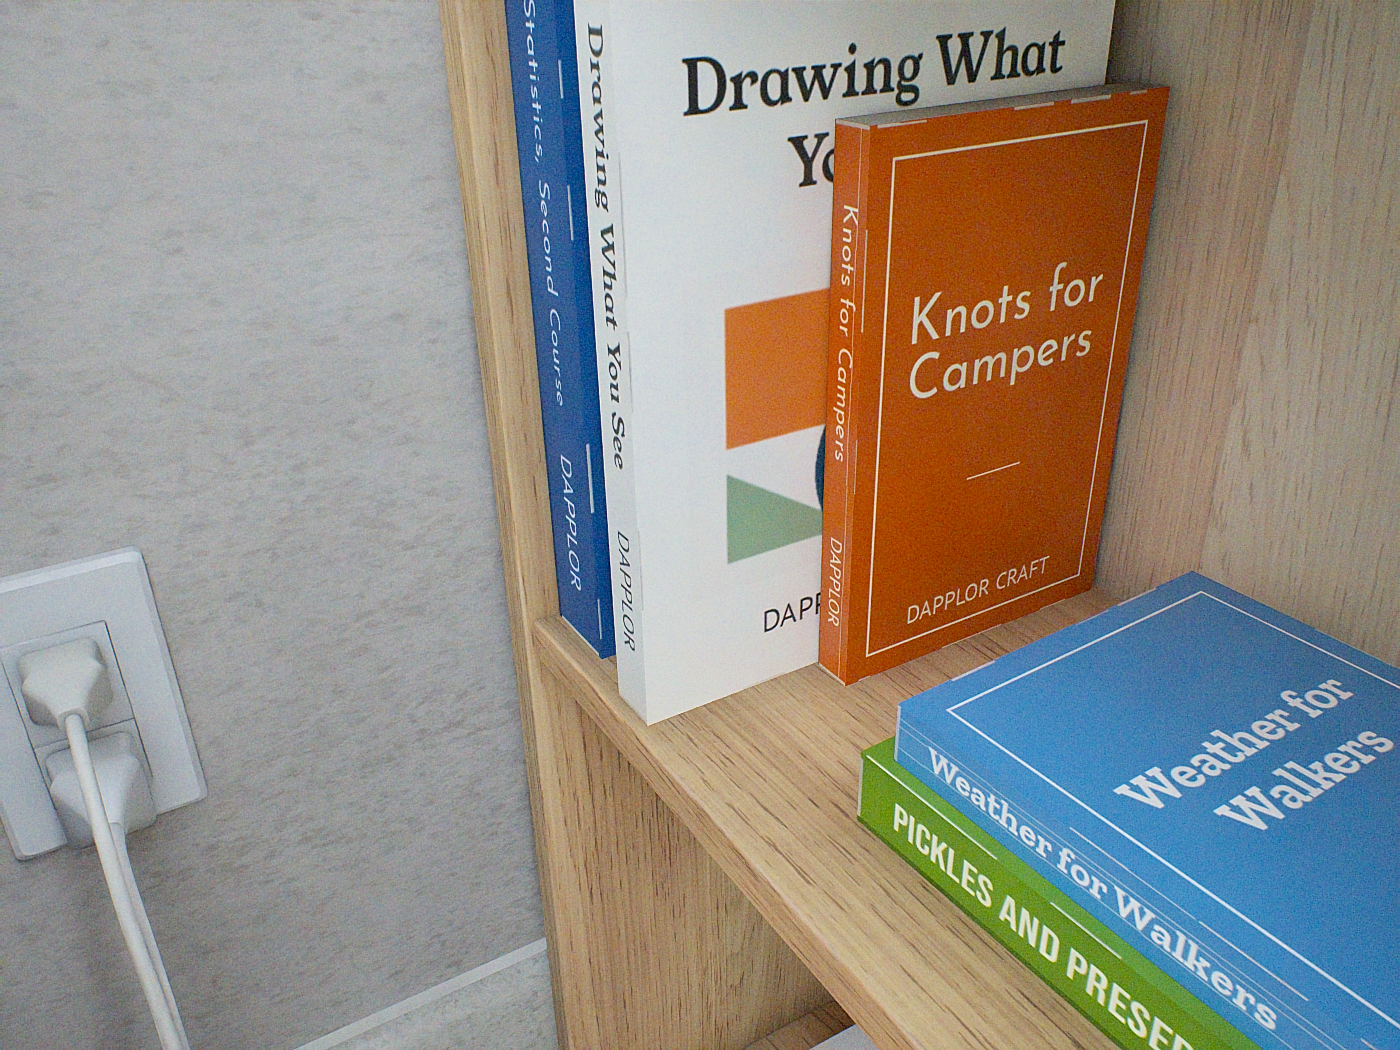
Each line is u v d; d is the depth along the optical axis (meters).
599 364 0.370
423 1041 0.575
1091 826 0.296
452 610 0.502
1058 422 0.436
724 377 0.372
